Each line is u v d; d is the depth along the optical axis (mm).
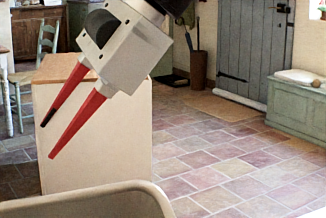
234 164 3011
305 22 3668
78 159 2301
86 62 551
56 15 6503
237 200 2526
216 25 4706
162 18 497
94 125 2257
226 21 4496
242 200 2525
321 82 3420
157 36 455
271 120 3732
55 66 2452
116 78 458
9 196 2538
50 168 2290
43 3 6458
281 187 2671
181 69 5426
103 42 471
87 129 2257
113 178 2370
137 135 2315
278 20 3882
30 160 3055
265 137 3502
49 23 6476
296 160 3060
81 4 6517
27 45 6377
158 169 2937
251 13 4162
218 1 4560
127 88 468
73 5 6803
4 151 3198
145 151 2352
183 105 4342
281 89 3571
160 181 2768
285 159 3082
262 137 3502
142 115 2285
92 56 483
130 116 2275
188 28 5152
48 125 2214
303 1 3642
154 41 456
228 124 3806
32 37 6380
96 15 495
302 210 2396
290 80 3477
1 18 3791
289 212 2382
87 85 2185
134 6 480
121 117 2269
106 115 2251
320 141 3291
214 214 2380
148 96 2258
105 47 468
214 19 4716
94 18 491
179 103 4410
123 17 473
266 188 2663
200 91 4855
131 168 2370
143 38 450
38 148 2243
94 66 464
